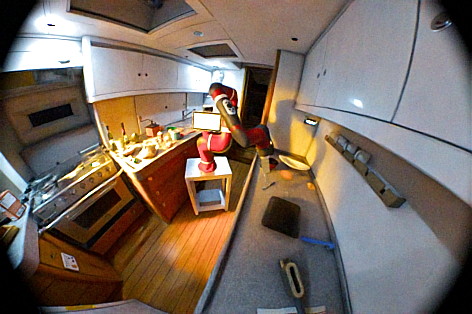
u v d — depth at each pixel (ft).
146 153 2.454
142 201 3.313
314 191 2.397
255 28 1.595
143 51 1.997
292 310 0.451
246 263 1.028
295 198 2.169
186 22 1.312
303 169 2.994
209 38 2.202
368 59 0.371
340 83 0.845
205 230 3.706
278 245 1.272
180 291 1.548
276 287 0.733
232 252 1.152
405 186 0.387
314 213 1.801
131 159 2.286
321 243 1.149
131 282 1.161
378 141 0.386
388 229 0.426
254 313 0.470
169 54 3.018
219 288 0.708
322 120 2.935
